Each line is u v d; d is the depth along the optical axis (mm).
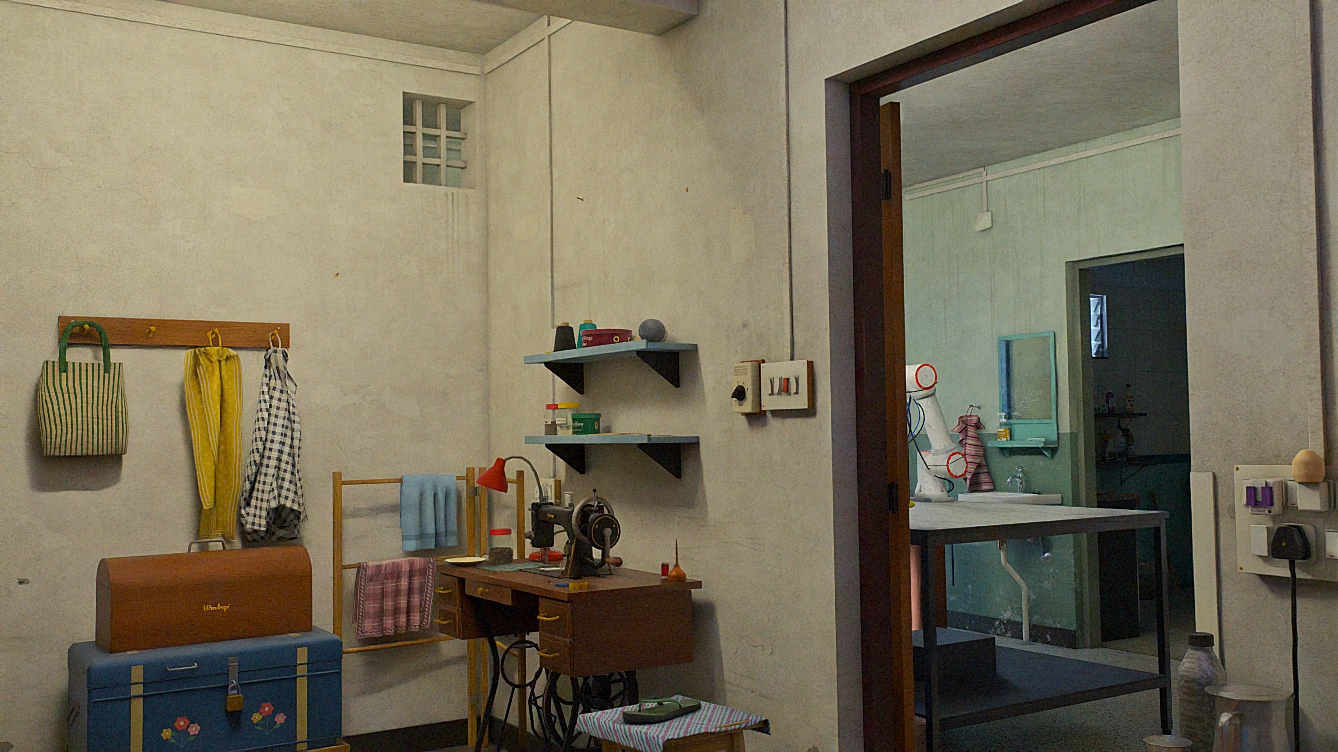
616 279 4035
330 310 4569
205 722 3774
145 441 4215
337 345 4577
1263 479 2079
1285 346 2112
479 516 4767
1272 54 2138
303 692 3931
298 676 3922
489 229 4888
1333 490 2006
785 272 3259
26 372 4036
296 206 4519
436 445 4764
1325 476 2022
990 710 4241
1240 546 2145
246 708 3838
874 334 3149
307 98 4558
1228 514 2197
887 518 3146
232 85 4418
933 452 5593
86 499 4113
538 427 4508
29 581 4015
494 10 4426
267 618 3998
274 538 4352
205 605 3890
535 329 4535
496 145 4838
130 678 3666
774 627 3304
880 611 3120
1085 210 6604
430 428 4754
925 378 5515
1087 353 6719
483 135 4925
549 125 4432
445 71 4851
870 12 3004
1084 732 4830
